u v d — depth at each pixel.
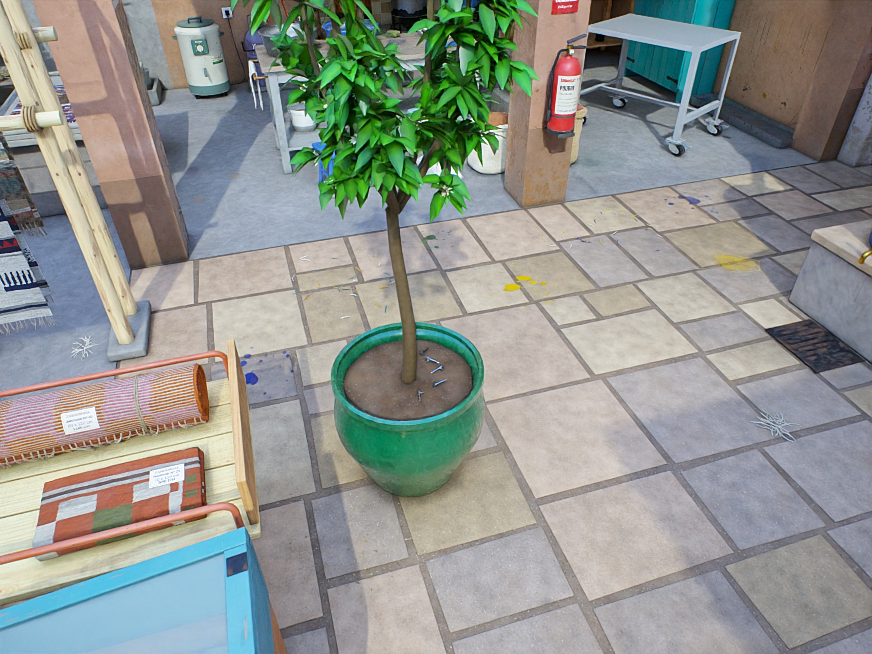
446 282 3.231
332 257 3.430
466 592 1.881
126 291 2.865
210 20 5.375
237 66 5.931
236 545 1.198
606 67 6.337
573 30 3.311
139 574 1.178
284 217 3.806
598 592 1.877
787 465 2.257
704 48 4.141
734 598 1.859
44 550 1.292
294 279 3.265
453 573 1.931
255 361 2.738
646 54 5.664
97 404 1.585
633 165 4.386
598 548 1.995
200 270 3.335
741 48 5.081
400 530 2.054
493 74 1.306
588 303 3.073
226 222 3.760
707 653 1.733
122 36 2.722
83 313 3.031
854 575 1.915
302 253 3.466
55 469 1.608
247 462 1.480
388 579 1.916
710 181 4.169
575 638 1.769
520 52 3.485
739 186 4.104
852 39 4.003
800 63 4.578
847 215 3.773
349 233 3.641
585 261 3.377
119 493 1.473
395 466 1.907
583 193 4.038
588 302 3.080
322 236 3.615
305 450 2.330
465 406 1.870
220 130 4.997
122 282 2.832
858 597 1.859
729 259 3.381
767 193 4.028
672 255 3.421
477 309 3.034
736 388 2.584
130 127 2.942
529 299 3.104
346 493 2.174
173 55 5.715
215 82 5.522
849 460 2.273
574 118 3.449
